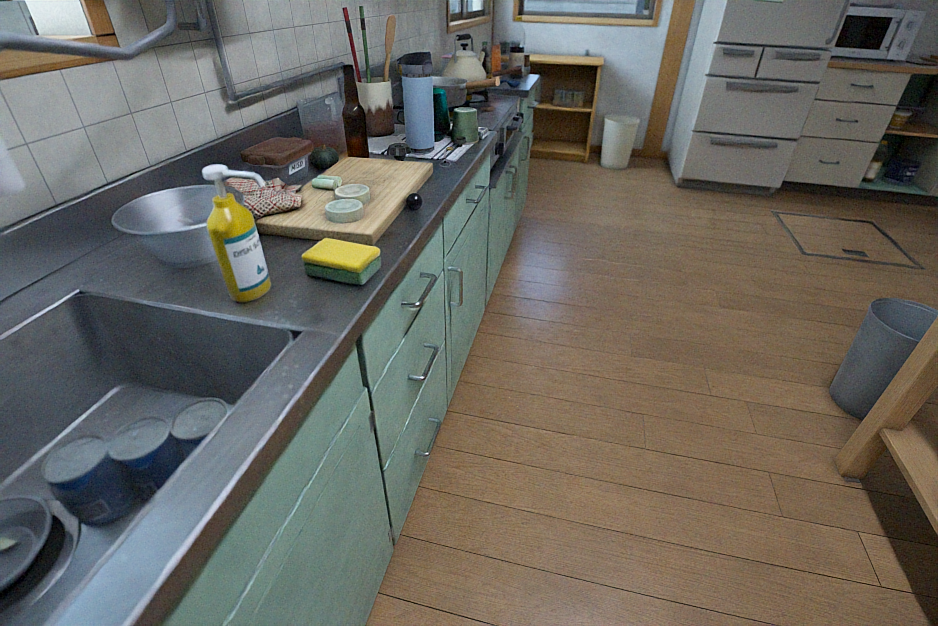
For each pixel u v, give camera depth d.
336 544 0.769
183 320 0.698
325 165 1.185
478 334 1.985
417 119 1.232
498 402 1.665
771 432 1.558
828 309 2.162
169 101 0.960
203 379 0.763
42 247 0.749
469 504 1.336
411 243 0.870
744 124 3.069
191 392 0.791
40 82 0.720
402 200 0.981
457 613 1.100
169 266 0.790
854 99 2.960
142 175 0.911
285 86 1.325
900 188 3.214
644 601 1.123
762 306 2.177
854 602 1.115
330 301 0.709
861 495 1.359
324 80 1.515
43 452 0.694
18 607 0.515
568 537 1.257
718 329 2.028
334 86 1.580
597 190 3.383
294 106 1.381
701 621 1.086
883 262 2.547
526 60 2.432
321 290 0.734
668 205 3.170
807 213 3.096
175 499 0.434
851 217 3.054
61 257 0.782
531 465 1.447
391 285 0.791
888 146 3.537
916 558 1.202
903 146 3.477
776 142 3.080
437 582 1.158
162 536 0.404
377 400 0.865
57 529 0.595
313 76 1.452
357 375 0.758
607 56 3.695
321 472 0.680
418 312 1.045
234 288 0.686
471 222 1.443
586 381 1.756
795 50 2.779
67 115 0.769
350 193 0.937
